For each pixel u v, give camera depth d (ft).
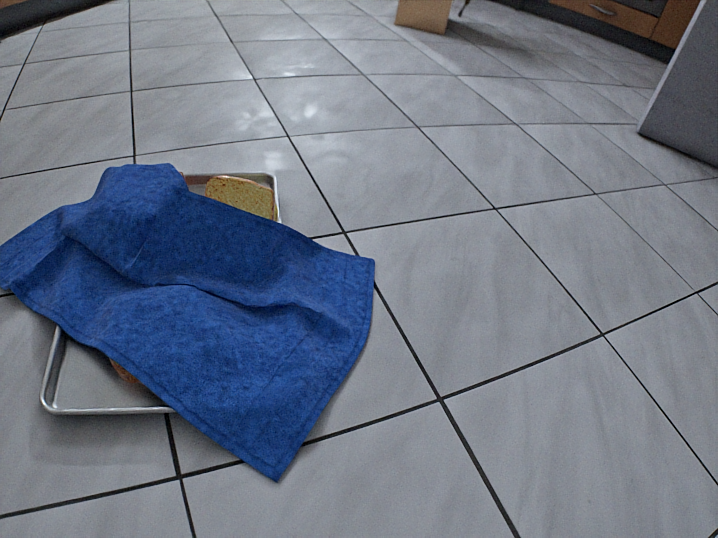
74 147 2.638
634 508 1.468
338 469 1.496
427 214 2.566
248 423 1.512
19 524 1.183
